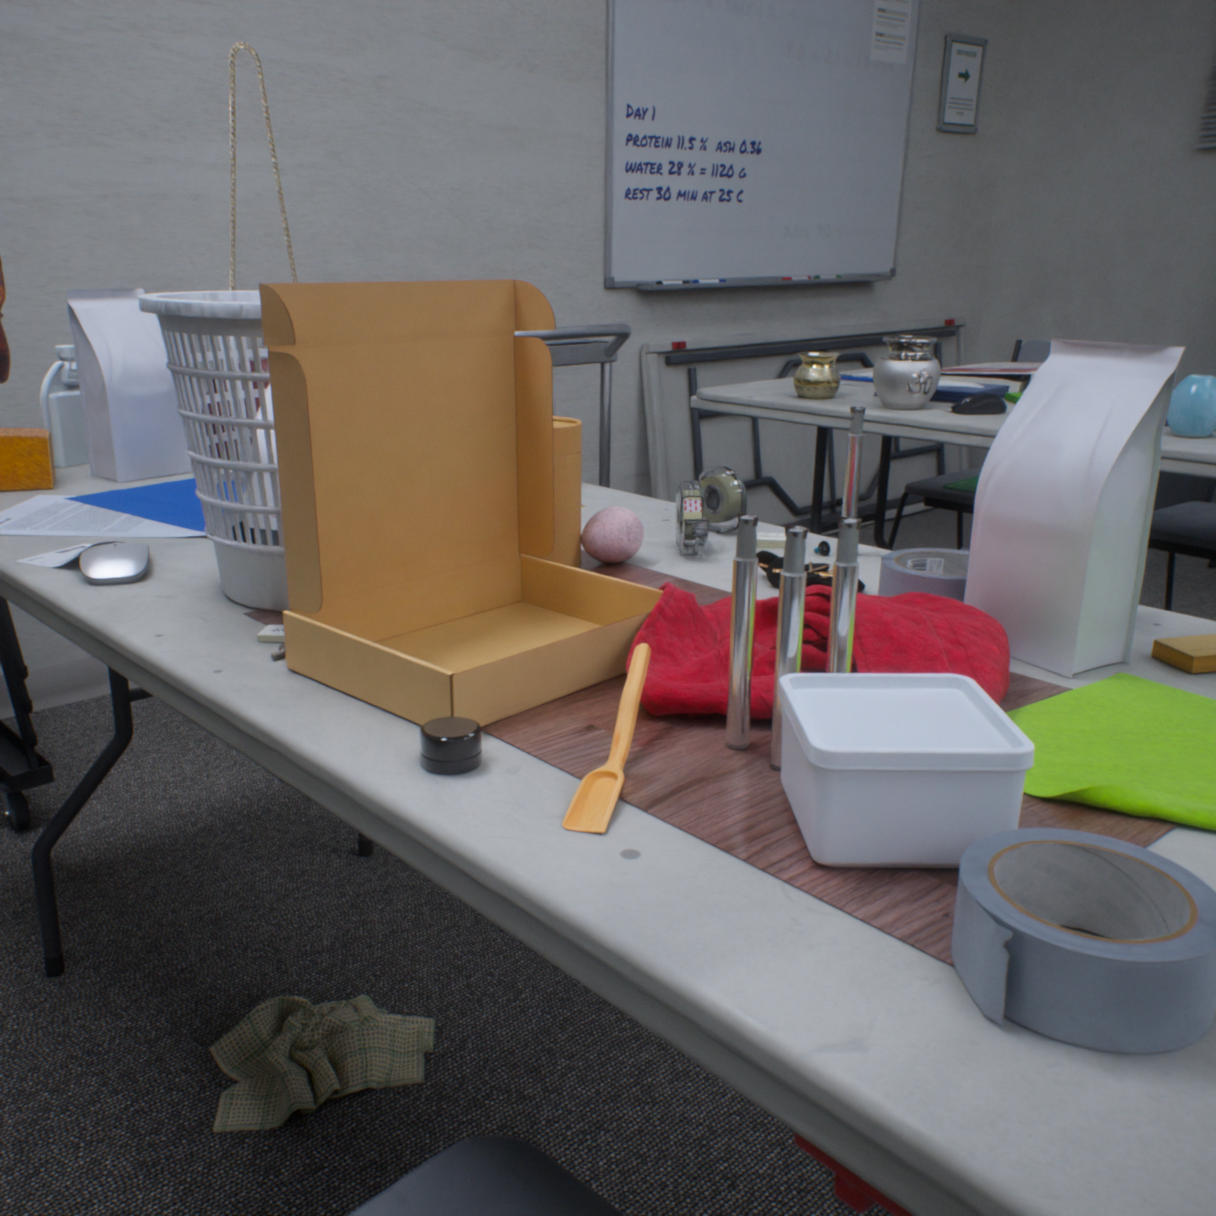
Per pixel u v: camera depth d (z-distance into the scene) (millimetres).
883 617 889
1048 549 930
